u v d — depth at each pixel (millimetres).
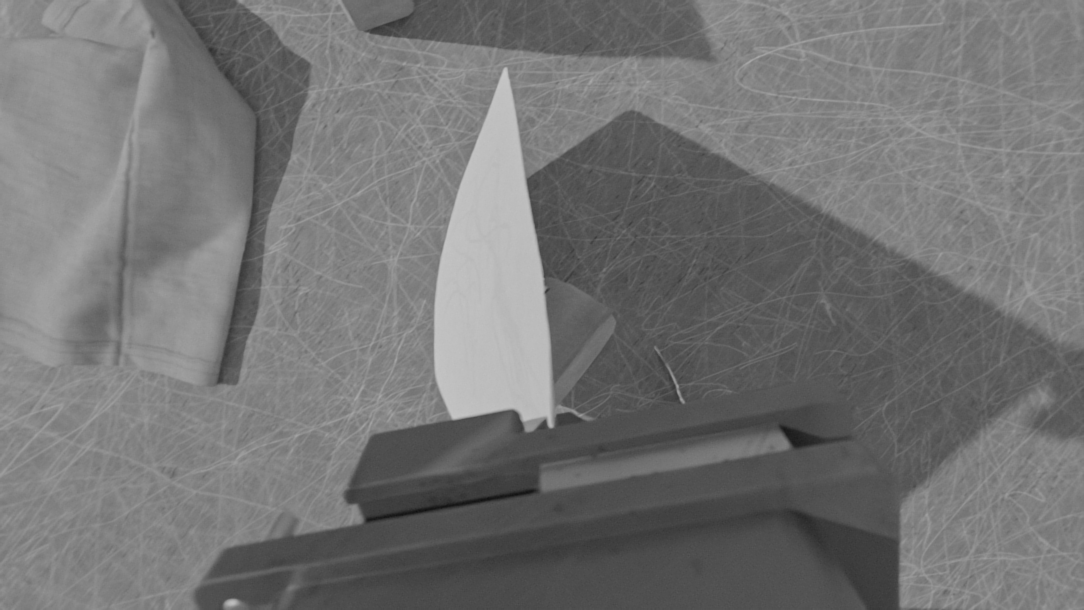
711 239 467
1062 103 479
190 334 436
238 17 431
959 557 502
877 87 467
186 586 458
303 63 436
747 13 456
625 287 465
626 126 456
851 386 484
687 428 98
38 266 431
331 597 86
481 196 348
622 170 458
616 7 449
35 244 430
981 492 499
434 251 453
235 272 434
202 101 400
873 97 468
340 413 457
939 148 475
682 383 474
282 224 443
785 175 467
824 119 466
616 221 461
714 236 467
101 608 455
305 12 434
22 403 440
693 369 474
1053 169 483
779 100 463
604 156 456
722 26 455
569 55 449
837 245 475
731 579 74
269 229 443
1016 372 493
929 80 470
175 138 397
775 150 465
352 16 407
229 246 432
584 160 456
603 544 84
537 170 454
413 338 456
